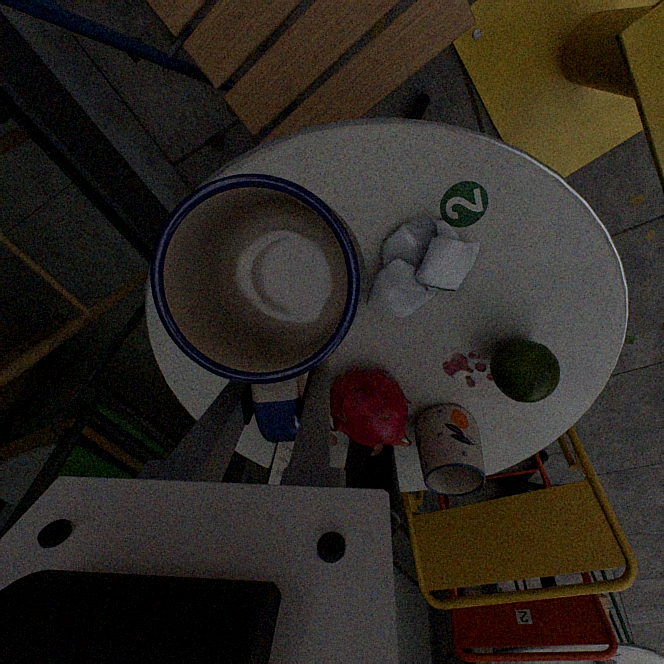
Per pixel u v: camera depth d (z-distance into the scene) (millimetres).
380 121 316
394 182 340
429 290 369
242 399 152
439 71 892
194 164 1064
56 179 1117
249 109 550
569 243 364
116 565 77
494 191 339
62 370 1647
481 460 463
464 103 928
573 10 800
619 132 933
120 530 84
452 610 1166
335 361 483
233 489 94
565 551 724
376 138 318
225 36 499
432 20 474
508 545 775
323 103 539
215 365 139
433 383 495
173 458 121
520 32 828
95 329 1482
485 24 824
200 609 57
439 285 362
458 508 855
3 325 1503
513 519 791
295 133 327
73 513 88
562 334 432
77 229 1215
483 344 449
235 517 87
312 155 330
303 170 339
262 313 221
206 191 128
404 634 2344
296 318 222
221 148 1030
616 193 1034
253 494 92
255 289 219
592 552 703
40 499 91
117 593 60
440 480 502
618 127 927
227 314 204
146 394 1709
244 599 59
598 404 1552
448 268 351
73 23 402
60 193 1143
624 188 1025
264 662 60
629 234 1103
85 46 909
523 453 576
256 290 219
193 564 77
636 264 1159
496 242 369
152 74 935
